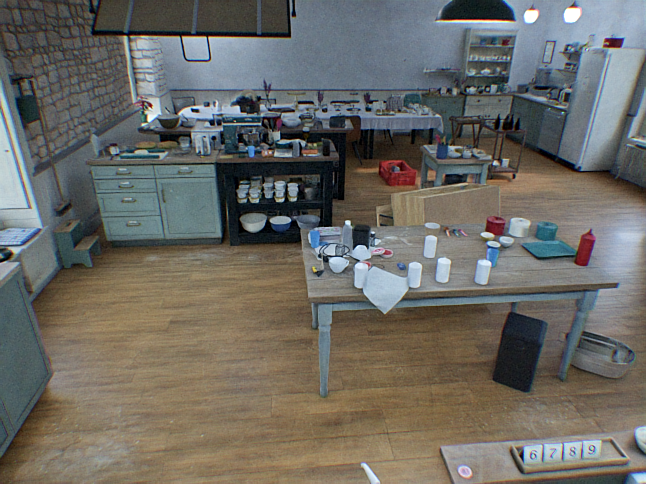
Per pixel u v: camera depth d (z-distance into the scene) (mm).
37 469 2349
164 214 4509
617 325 3559
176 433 2567
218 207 4560
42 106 4165
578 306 2756
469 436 2575
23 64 3870
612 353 3182
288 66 8909
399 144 8914
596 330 3496
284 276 4183
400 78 9236
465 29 8963
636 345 3336
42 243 3950
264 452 2461
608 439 1260
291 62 8883
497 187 3846
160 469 2359
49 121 4281
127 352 3191
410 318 3607
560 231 5193
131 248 4660
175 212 4520
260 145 4740
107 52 5810
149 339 3325
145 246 4706
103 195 4361
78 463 2384
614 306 3802
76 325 3467
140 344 3272
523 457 1216
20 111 3668
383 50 8969
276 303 3776
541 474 1179
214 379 2960
